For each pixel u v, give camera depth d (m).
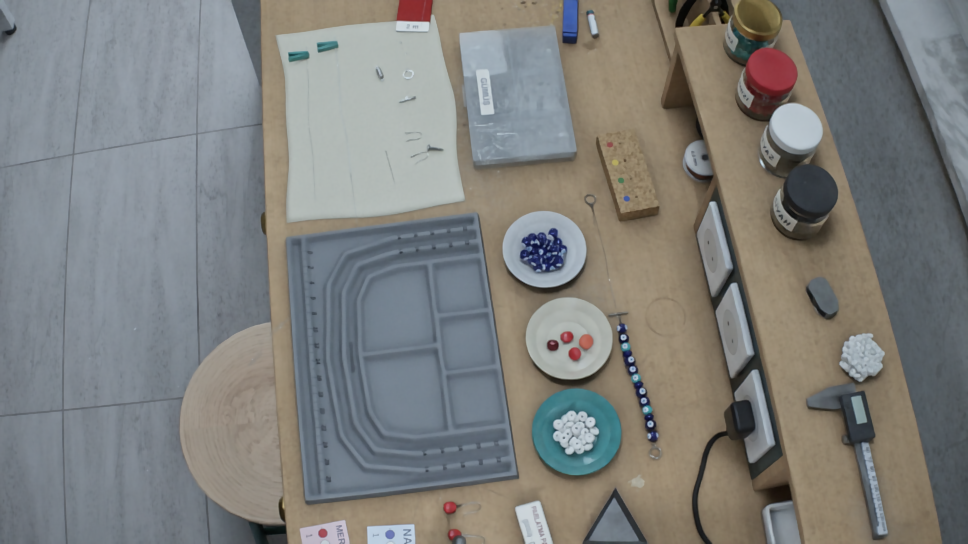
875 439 0.912
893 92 1.099
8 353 1.915
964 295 0.988
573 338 1.126
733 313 1.033
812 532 0.876
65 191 2.076
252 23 1.962
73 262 2.002
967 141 0.950
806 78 1.090
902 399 0.928
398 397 1.099
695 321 1.137
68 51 2.242
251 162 2.097
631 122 1.251
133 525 1.769
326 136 1.246
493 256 1.174
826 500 0.888
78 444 1.835
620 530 1.036
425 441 1.076
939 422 1.073
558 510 1.048
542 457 1.054
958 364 1.015
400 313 1.141
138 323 1.943
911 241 1.108
